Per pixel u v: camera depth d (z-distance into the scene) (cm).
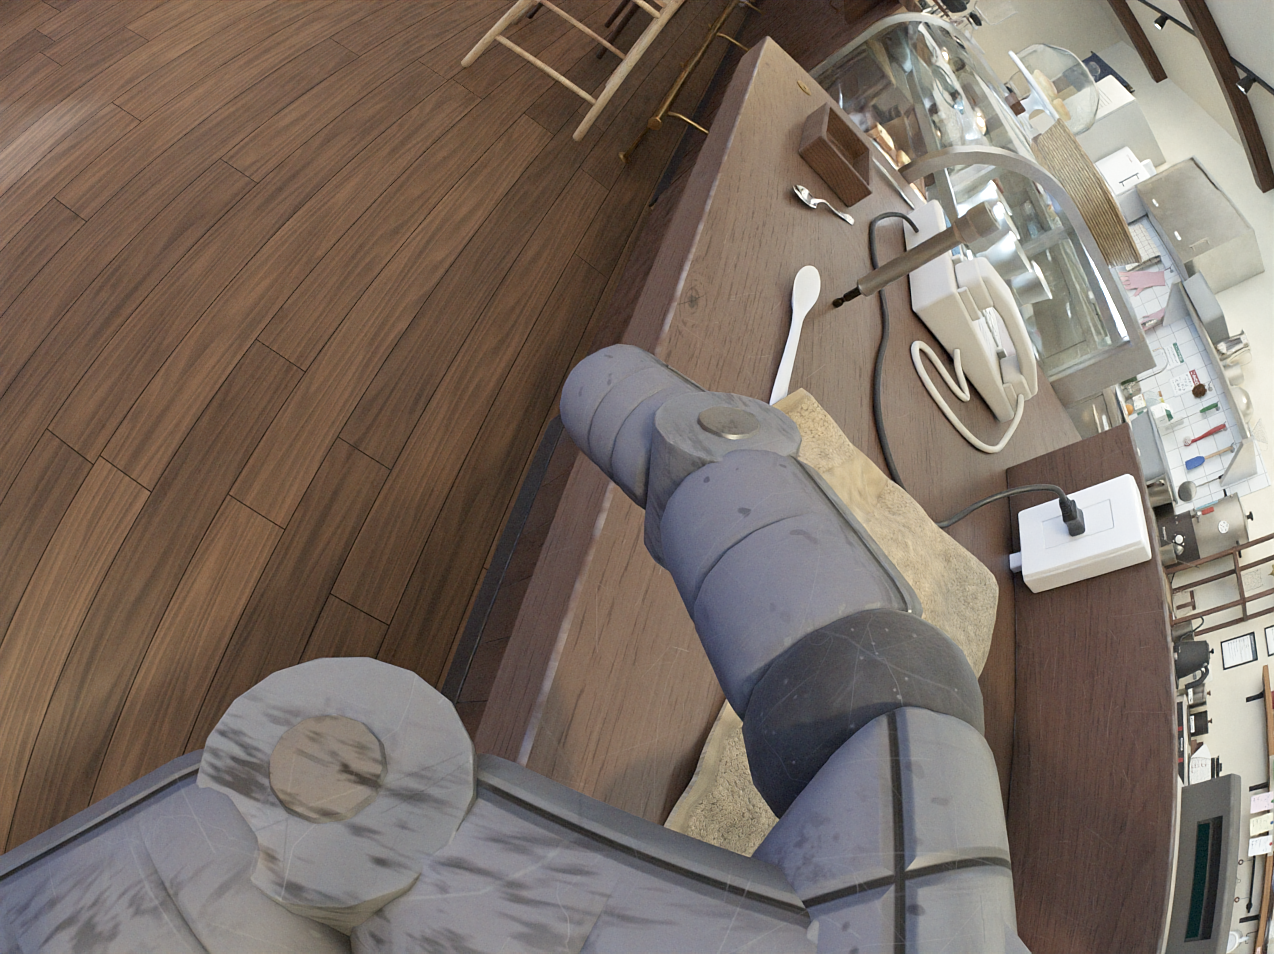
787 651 5.5
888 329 49.2
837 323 44.5
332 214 119.6
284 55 120.2
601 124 189.3
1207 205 215.6
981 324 58.8
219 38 108.4
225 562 89.3
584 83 192.2
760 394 35.4
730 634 6.0
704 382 32.6
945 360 57.9
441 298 131.6
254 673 87.1
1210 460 202.6
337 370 111.9
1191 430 216.8
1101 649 42.4
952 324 55.0
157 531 82.9
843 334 44.6
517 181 156.9
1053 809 38.4
